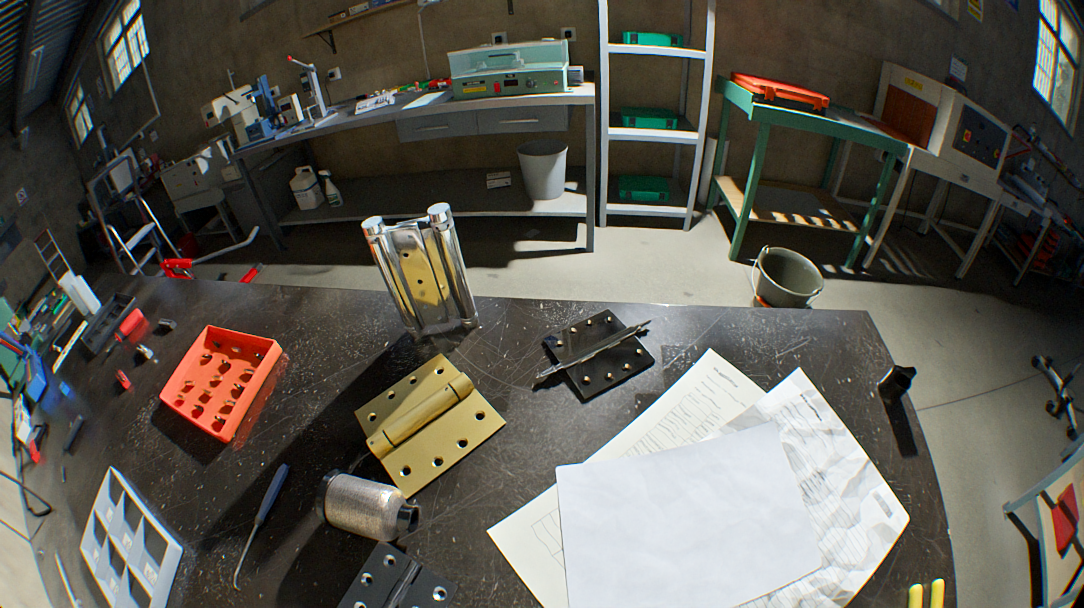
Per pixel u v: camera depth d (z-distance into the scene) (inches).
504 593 7.76
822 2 45.68
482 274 68.74
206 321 17.53
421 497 10.15
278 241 83.44
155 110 81.17
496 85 51.48
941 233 57.75
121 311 19.59
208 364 14.53
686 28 59.47
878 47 46.48
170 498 8.44
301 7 62.42
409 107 55.12
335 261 77.41
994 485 16.46
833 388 11.20
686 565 7.75
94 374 13.44
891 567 5.19
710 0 42.45
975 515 15.88
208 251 93.62
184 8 54.31
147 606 3.93
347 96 81.06
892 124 48.36
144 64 64.96
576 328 15.12
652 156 83.10
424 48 69.61
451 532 9.25
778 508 8.36
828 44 52.01
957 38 30.59
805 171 75.51
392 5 57.99
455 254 13.15
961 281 51.75
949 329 42.60
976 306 44.34
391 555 8.47
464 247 76.19
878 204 49.17
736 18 55.72
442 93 61.52
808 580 6.24
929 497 6.23
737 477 9.52
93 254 135.13
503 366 14.10
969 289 48.99
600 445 11.24
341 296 18.20
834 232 71.54
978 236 42.14
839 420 9.92
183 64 69.33
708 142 73.45
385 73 76.31
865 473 8.16
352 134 89.09
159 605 4.23
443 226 12.22
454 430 11.83
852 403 10.46
